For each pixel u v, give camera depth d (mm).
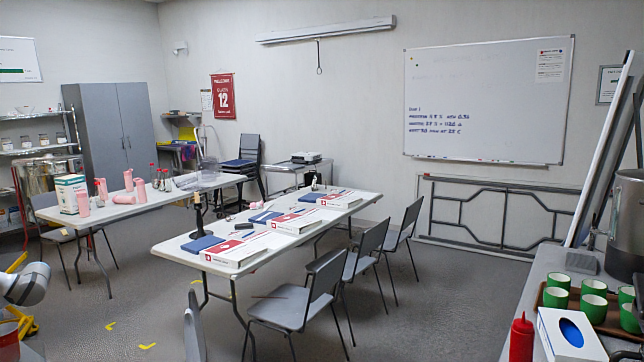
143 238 4781
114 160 5283
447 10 3818
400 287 3397
